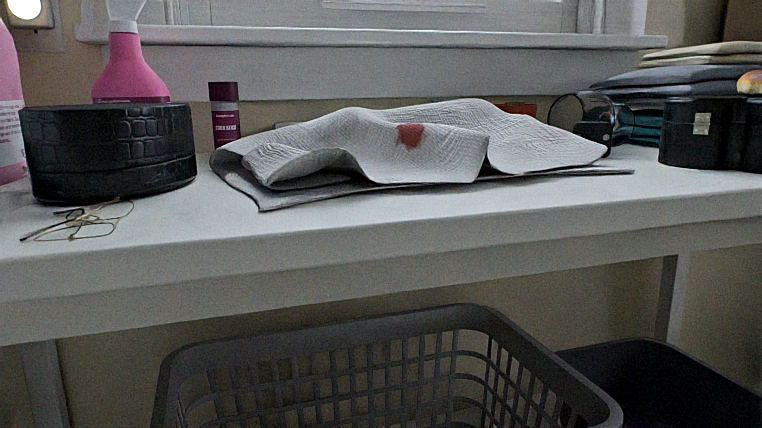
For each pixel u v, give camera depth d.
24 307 0.381
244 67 0.870
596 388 0.734
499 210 0.457
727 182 0.570
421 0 0.979
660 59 0.940
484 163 0.613
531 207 0.466
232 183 0.586
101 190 0.492
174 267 0.378
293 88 0.903
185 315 0.418
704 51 0.840
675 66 0.871
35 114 0.469
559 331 1.232
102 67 0.821
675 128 0.672
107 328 0.402
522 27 1.054
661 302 1.261
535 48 1.025
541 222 0.467
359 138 0.698
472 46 0.951
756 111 0.615
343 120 0.717
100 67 0.821
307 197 0.487
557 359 0.813
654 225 0.509
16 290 0.349
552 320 1.217
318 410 0.948
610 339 1.288
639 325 1.307
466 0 1.006
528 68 1.032
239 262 0.391
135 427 0.970
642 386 1.182
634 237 0.544
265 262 0.398
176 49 0.833
